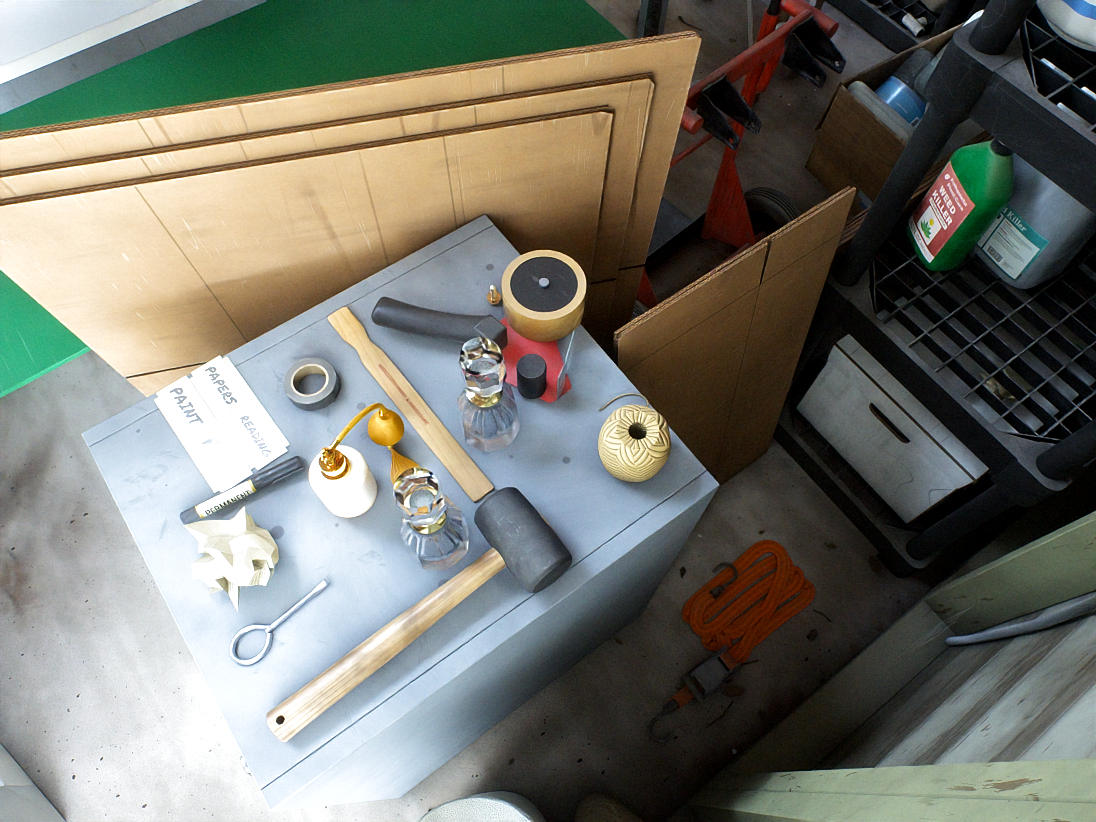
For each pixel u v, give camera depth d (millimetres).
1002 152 1045
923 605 1454
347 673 721
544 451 855
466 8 1895
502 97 849
